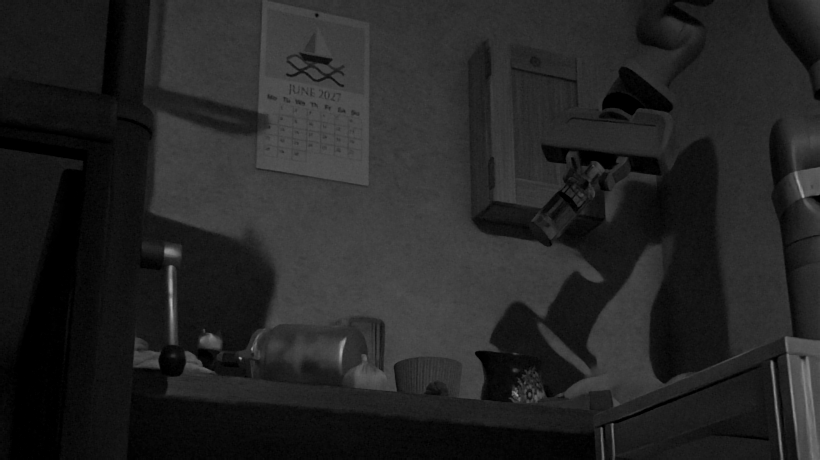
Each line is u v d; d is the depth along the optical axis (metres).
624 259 2.236
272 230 1.971
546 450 1.544
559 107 2.177
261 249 1.953
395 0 2.210
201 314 1.880
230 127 1.998
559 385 2.098
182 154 1.949
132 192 1.112
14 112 0.991
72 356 0.958
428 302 2.045
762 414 1.180
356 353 1.589
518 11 2.316
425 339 2.022
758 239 1.999
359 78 2.123
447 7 2.252
